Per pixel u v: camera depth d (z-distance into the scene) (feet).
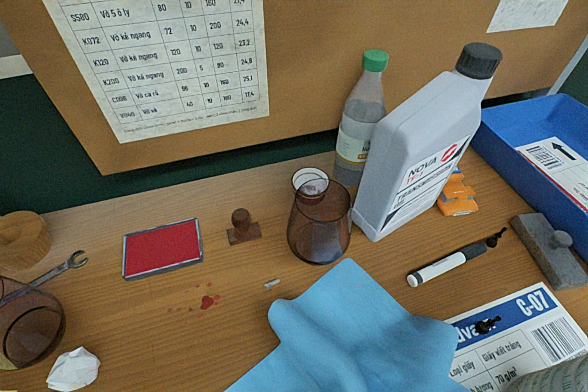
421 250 1.495
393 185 1.184
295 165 1.864
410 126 1.037
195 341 1.213
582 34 1.730
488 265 1.445
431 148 1.093
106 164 1.394
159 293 1.338
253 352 1.191
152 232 1.499
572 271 1.349
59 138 1.415
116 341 1.206
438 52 1.509
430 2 1.294
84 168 1.578
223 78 1.263
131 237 1.479
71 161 1.524
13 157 1.409
